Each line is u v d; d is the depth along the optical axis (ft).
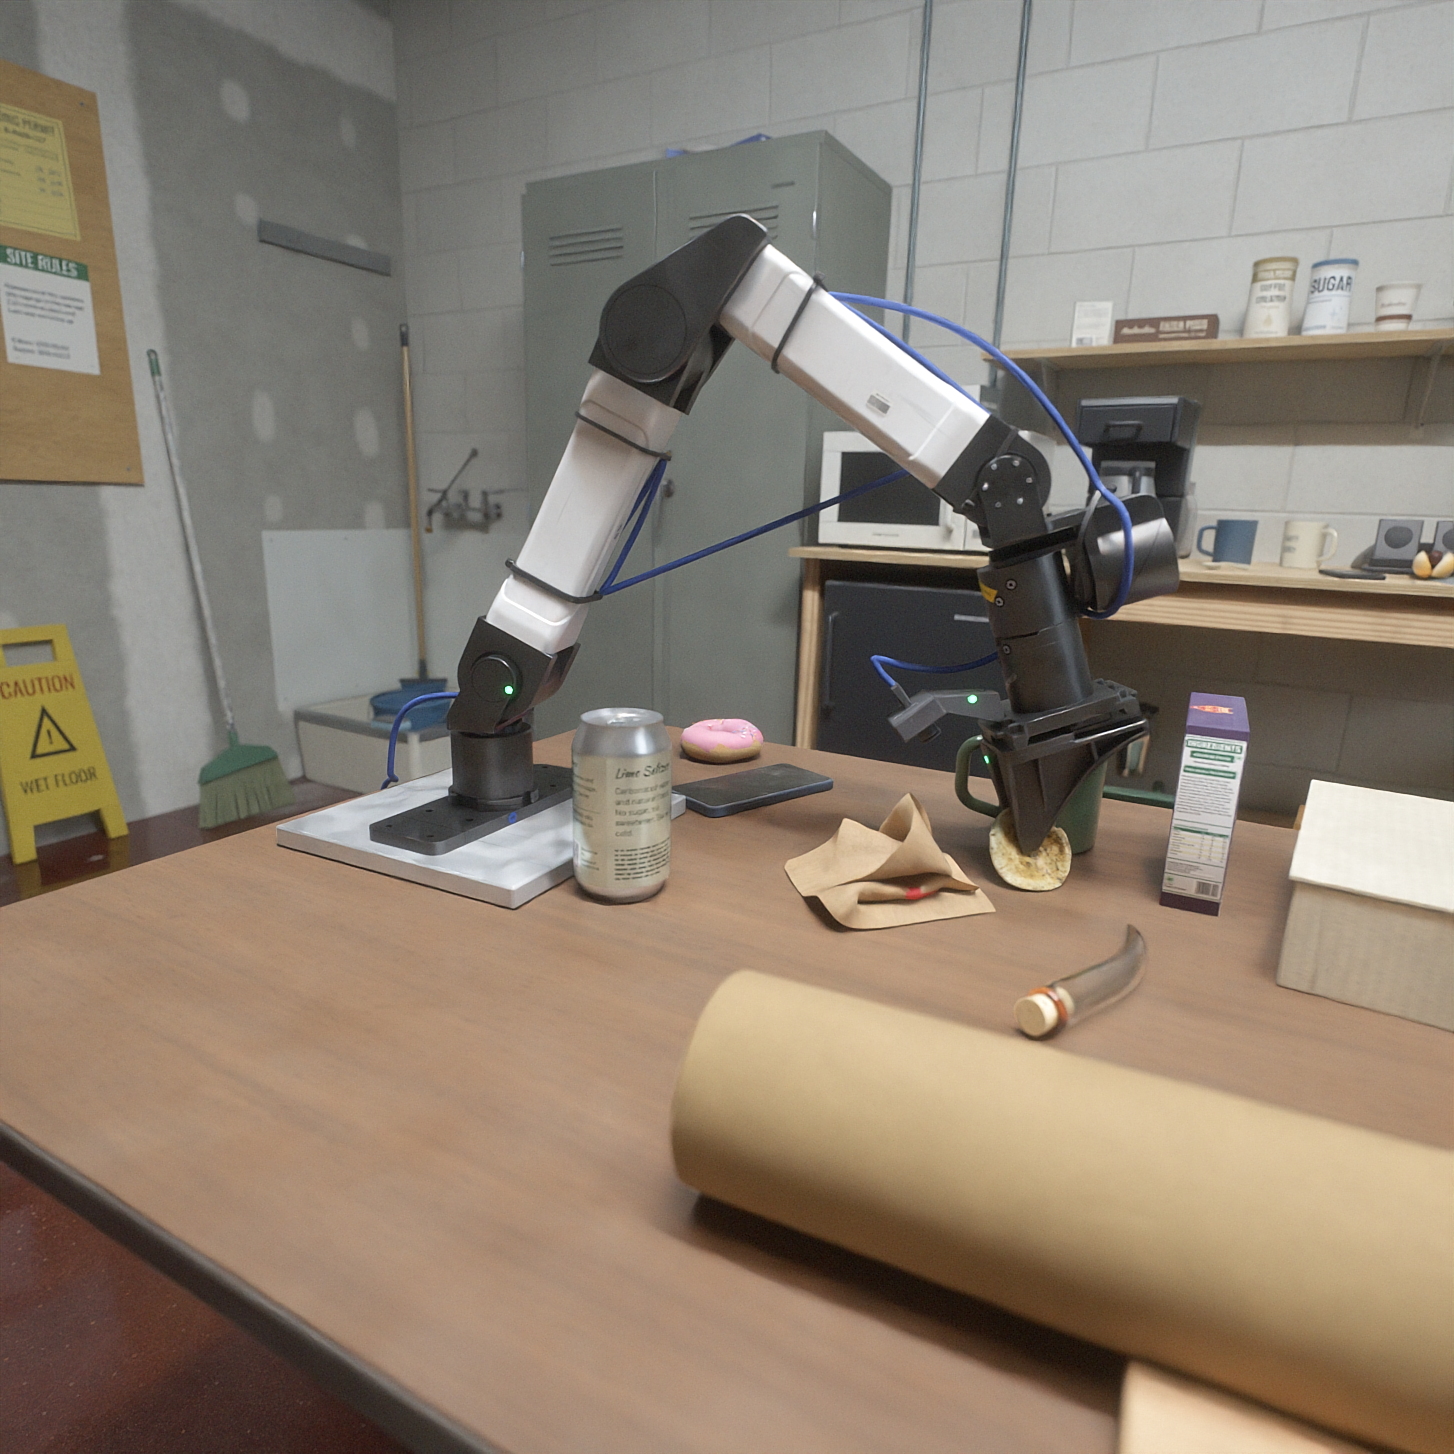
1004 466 1.926
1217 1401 0.861
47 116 7.747
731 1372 0.943
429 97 10.374
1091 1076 0.992
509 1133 1.285
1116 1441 0.885
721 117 8.740
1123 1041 1.556
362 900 1.999
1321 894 1.686
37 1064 1.404
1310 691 7.292
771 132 8.532
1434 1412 0.775
